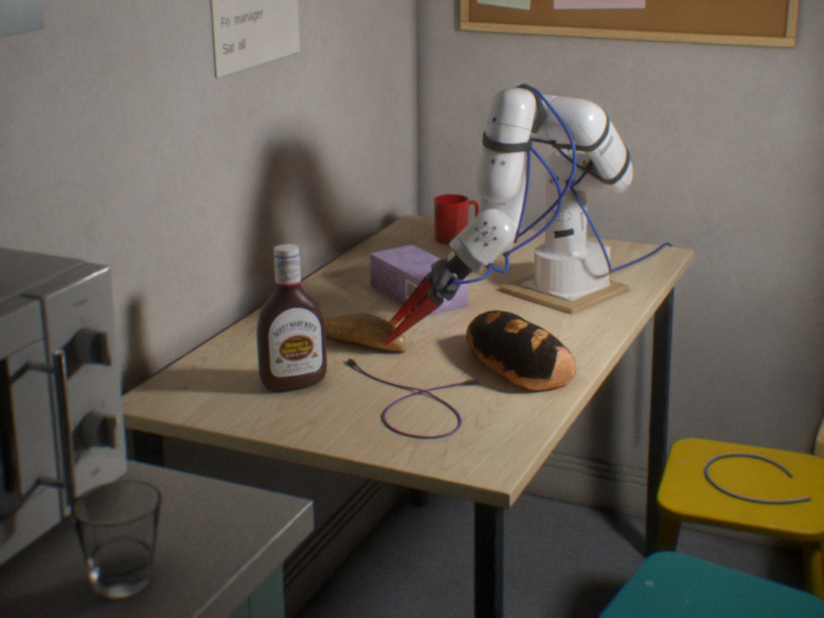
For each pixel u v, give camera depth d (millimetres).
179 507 1421
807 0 2660
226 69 2294
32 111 1848
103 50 1978
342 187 2775
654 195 2910
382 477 1850
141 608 1242
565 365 2079
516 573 2908
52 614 1237
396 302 2482
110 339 1355
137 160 2088
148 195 2126
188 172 2225
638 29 2811
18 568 1314
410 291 2435
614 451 3135
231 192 2361
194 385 2122
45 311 1306
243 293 2442
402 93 3007
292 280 2058
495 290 2542
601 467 3153
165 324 2214
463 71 3020
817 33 2670
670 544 2314
